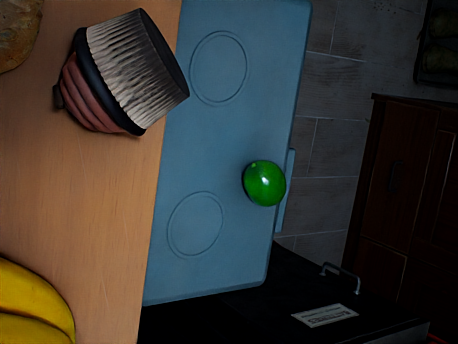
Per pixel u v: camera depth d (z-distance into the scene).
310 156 1.881
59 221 0.348
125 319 0.397
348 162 2.007
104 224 0.368
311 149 1.875
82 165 0.348
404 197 1.871
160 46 0.307
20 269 0.314
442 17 2.054
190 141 0.708
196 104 0.700
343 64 1.867
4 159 0.318
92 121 0.304
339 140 1.948
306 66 1.768
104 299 0.382
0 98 0.308
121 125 0.299
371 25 1.904
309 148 1.867
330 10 1.771
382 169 1.936
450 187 1.752
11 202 0.326
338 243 2.087
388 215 1.919
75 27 0.324
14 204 0.328
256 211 0.808
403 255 1.875
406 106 1.862
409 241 1.857
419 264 1.827
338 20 1.803
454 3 2.160
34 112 0.322
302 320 1.167
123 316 0.395
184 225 0.735
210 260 0.778
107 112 0.295
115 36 0.292
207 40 0.685
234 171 0.764
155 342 1.402
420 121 1.823
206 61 0.693
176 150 0.699
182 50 0.669
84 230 0.360
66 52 0.324
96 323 0.383
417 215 1.838
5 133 0.315
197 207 0.741
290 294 1.288
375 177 1.958
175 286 0.752
